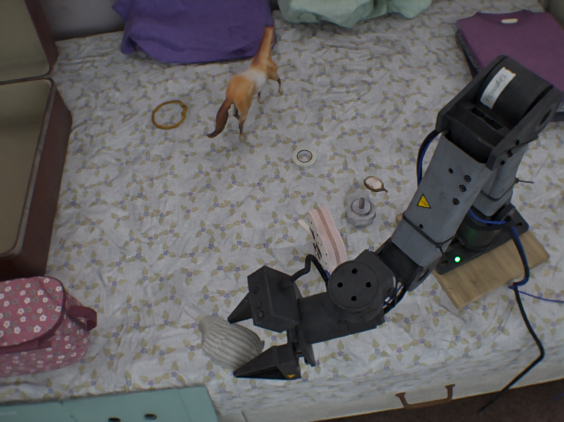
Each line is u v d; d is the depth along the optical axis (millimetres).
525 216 942
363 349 832
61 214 989
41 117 1114
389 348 832
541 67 1034
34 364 772
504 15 1160
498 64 559
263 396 891
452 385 1119
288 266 913
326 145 1051
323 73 1161
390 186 992
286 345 654
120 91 1164
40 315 723
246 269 914
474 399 1304
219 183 1014
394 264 690
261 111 1110
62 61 1234
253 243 940
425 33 1225
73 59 1235
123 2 1214
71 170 1047
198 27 1190
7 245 949
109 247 947
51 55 1020
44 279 757
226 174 1025
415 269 692
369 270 610
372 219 936
